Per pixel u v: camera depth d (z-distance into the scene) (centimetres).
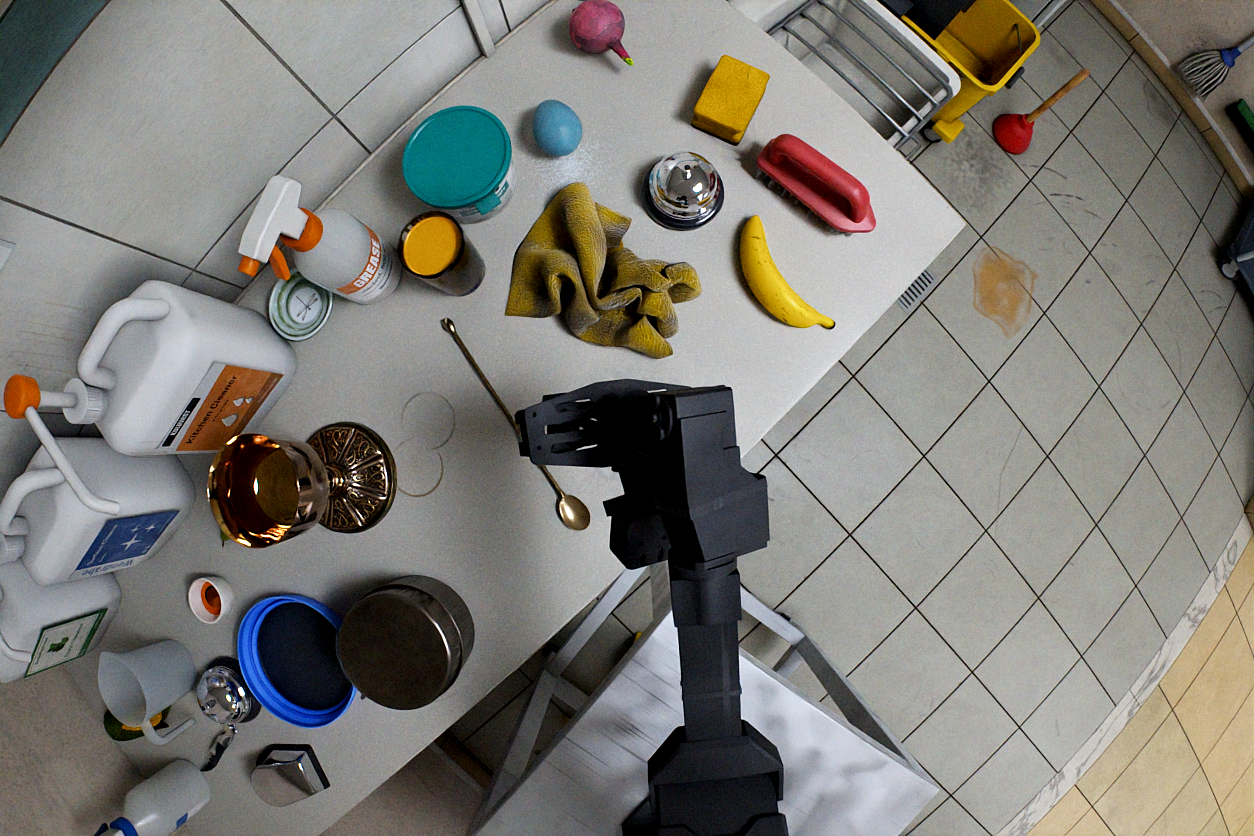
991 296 157.4
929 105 115.3
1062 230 157.4
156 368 49.7
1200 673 151.2
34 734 58.0
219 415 61.9
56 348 49.6
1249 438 153.1
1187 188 156.3
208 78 43.8
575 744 70.9
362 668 60.9
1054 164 158.0
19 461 53.6
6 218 34.0
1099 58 158.5
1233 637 151.0
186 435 58.4
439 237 61.8
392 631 60.9
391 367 71.9
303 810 70.6
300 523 52.8
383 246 66.2
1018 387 156.5
